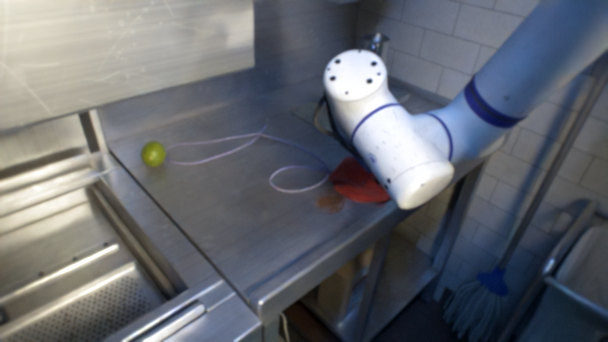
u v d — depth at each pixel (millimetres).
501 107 549
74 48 264
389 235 976
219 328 616
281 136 1103
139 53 296
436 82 1340
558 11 447
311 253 722
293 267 692
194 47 325
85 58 272
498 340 1031
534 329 1001
